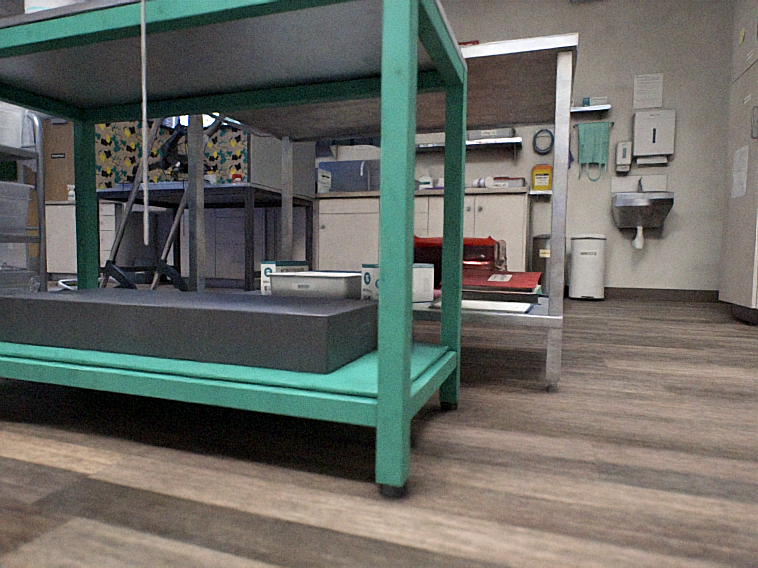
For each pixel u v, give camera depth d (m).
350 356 0.922
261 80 1.175
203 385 0.810
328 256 4.528
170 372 0.853
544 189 4.310
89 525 0.633
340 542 0.604
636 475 0.803
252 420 1.040
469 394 1.260
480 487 0.753
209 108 1.287
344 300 1.096
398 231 0.686
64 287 1.944
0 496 0.704
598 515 0.676
